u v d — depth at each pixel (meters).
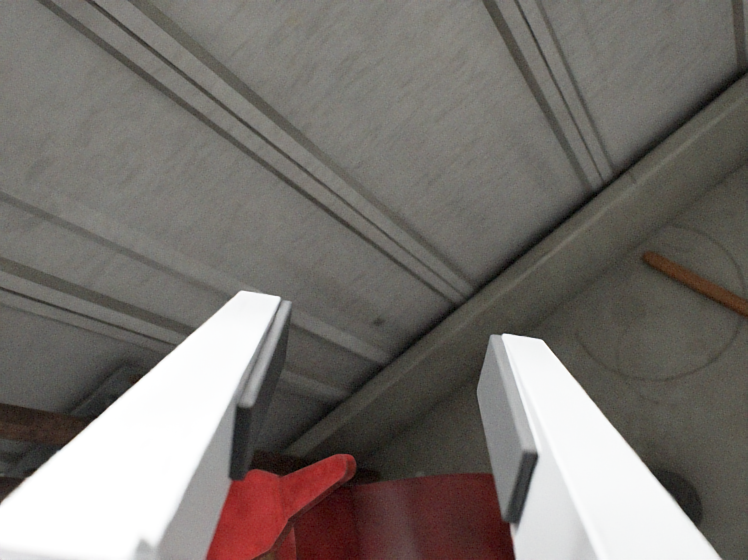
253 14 0.252
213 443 0.068
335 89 0.295
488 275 0.480
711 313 0.474
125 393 0.363
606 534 0.061
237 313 0.098
